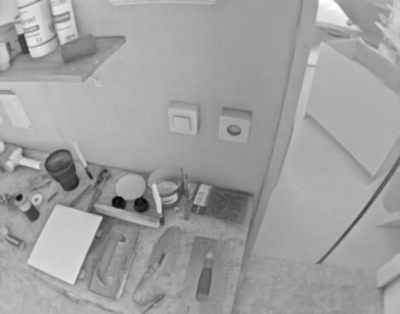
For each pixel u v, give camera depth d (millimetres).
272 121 704
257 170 858
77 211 859
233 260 777
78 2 554
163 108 764
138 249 801
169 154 905
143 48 630
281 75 598
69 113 874
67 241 782
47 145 1063
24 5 457
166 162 940
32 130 1012
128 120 833
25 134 1050
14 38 583
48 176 962
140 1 534
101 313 1335
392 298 1197
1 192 932
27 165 1008
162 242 818
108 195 936
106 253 702
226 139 739
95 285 696
